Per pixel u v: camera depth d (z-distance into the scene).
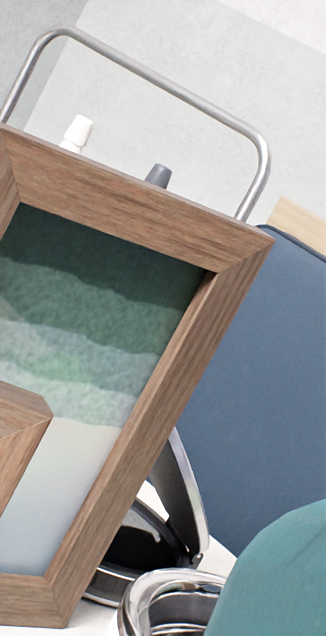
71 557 0.638
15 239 0.541
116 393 0.618
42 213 0.543
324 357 1.281
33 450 0.384
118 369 0.611
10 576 0.625
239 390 1.328
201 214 0.584
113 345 0.602
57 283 0.565
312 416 1.275
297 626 0.059
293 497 1.267
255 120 1.446
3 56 1.583
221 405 1.336
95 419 0.617
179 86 0.911
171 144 1.512
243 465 1.306
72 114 1.614
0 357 0.566
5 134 0.504
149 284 0.598
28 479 0.609
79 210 0.542
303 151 1.401
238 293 0.622
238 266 0.613
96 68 1.602
